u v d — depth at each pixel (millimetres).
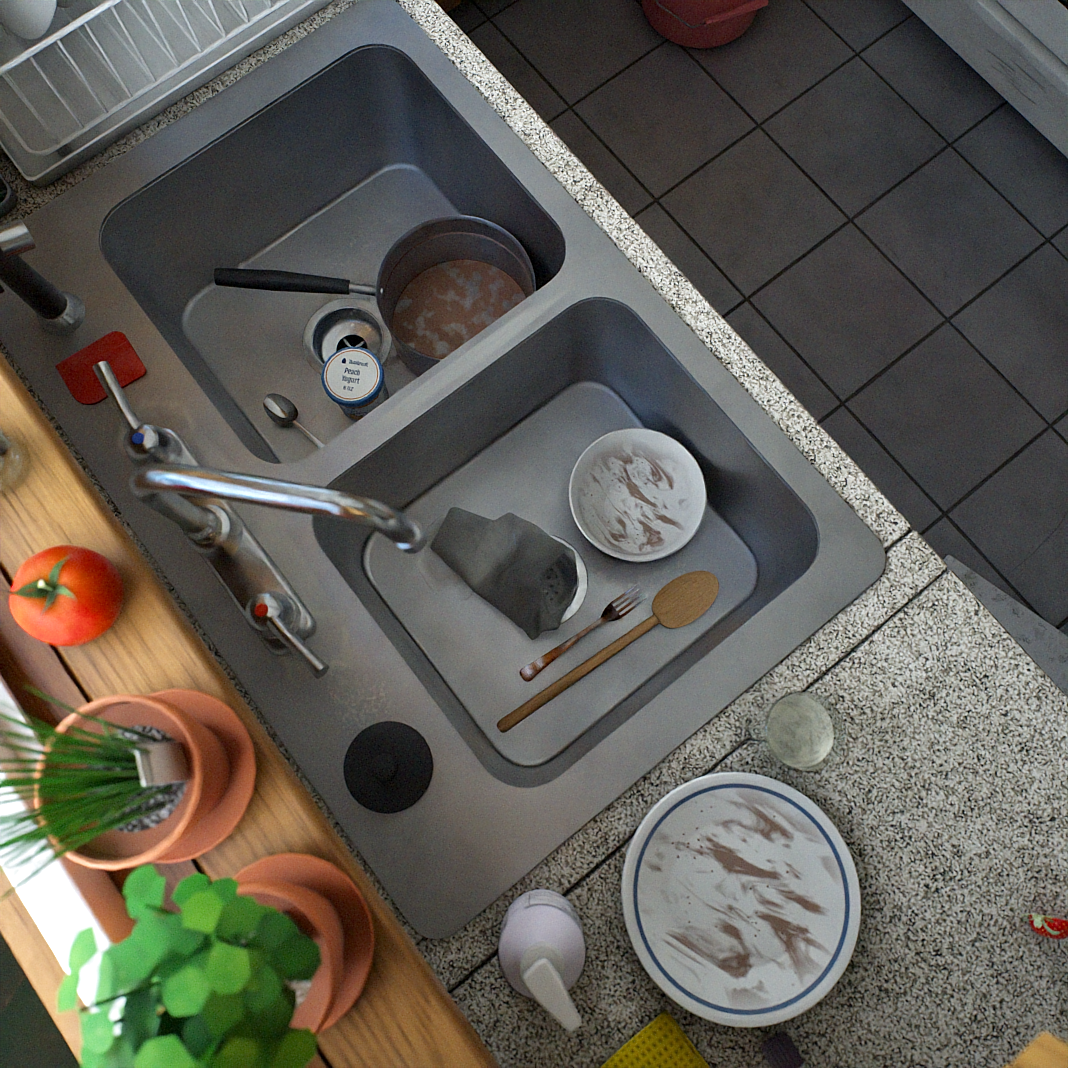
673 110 1995
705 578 1008
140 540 840
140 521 840
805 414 863
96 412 865
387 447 869
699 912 749
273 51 961
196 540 774
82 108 942
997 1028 741
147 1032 388
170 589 829
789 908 749
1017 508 1783
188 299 1095
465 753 790
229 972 378
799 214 1934
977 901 763
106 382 791
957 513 1781
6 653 592
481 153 954
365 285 1007
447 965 754
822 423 1826
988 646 812
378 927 552
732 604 1010
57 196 923
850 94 2001
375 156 1114
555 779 784
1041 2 1724
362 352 998
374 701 801
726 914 749
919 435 1819
